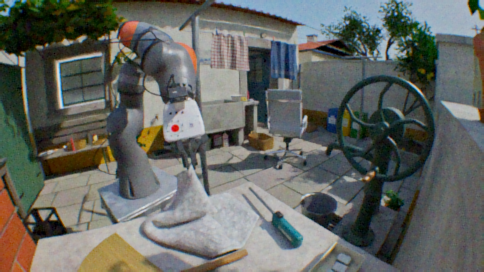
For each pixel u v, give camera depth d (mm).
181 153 418
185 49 473
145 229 380
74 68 2384
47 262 210
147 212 757
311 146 3450
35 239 816
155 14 2738
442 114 477
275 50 1858
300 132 2477
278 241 383
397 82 598
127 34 582
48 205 1429
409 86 556
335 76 4319
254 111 3772
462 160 119
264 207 512
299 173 2454
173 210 400
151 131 3226
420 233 326
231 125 3330
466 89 672
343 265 270
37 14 902
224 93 3940
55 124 2103
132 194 806
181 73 451
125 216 661
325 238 374
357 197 1791
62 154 1988
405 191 1710
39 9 858
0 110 866
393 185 1885
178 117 434
